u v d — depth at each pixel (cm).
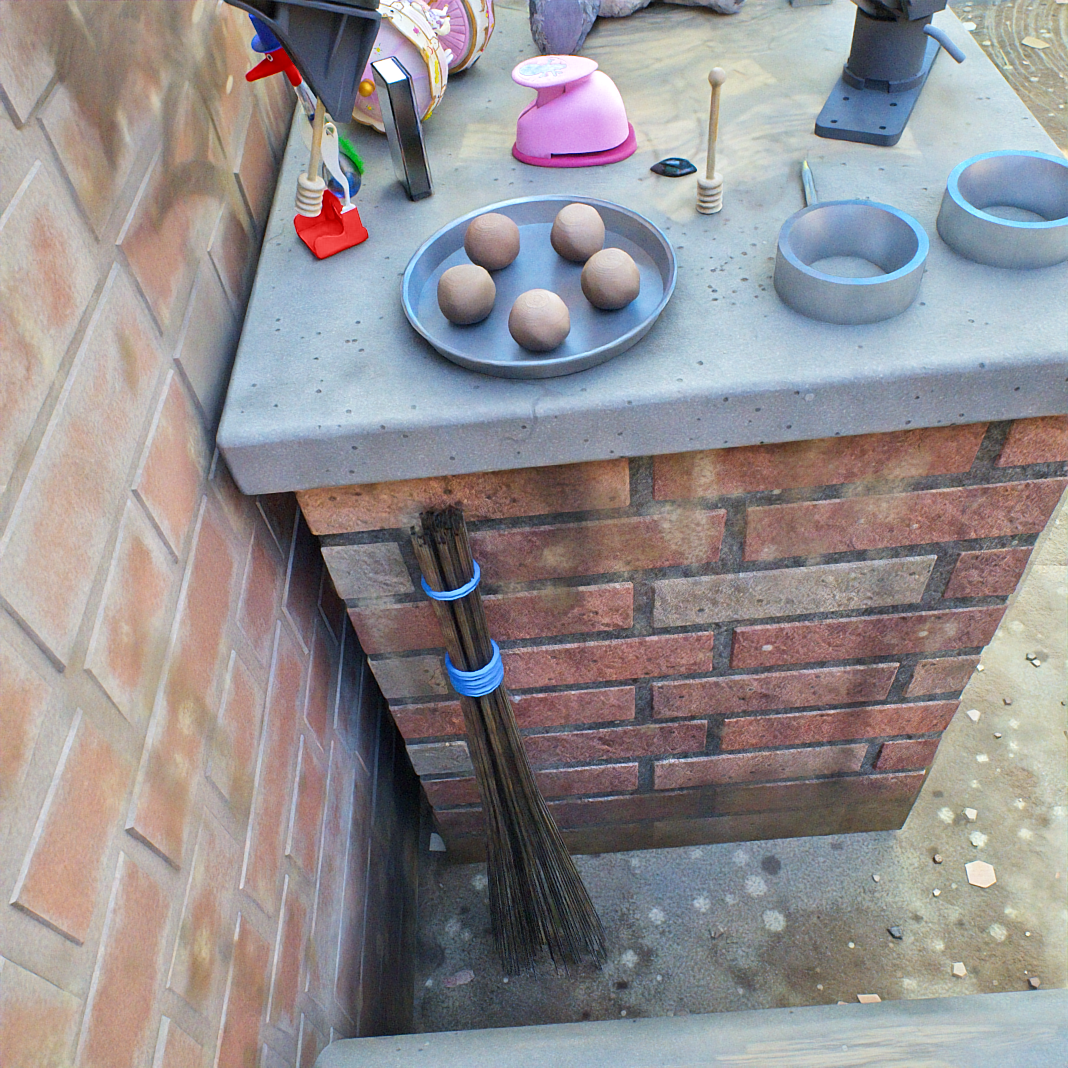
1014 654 141.3
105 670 51.8
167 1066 54.0
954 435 69.8
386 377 66.8
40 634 45.7
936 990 114.0
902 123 79.2
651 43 95.3
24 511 45.5
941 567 82.6
